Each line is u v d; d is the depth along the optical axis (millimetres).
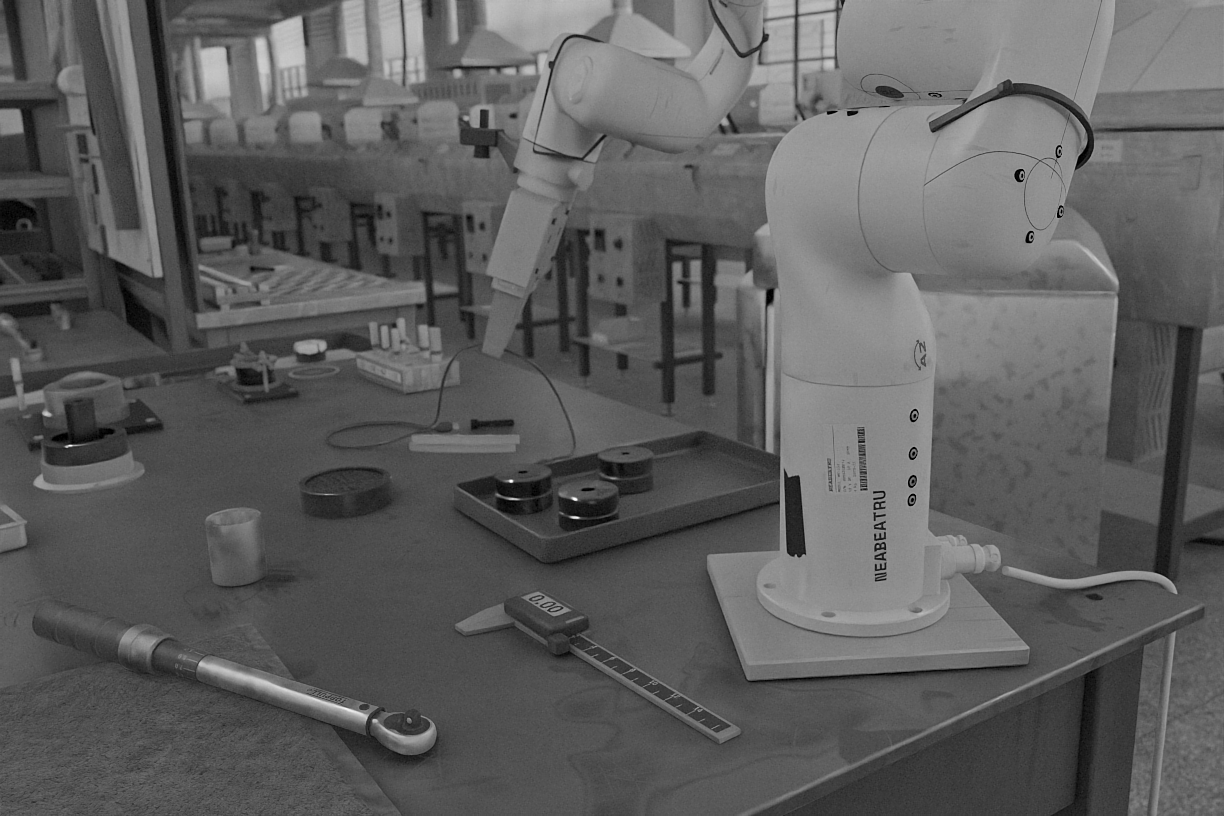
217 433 1237
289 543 897
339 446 1170
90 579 837
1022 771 716
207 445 1190
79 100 2366
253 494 1023
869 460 661
